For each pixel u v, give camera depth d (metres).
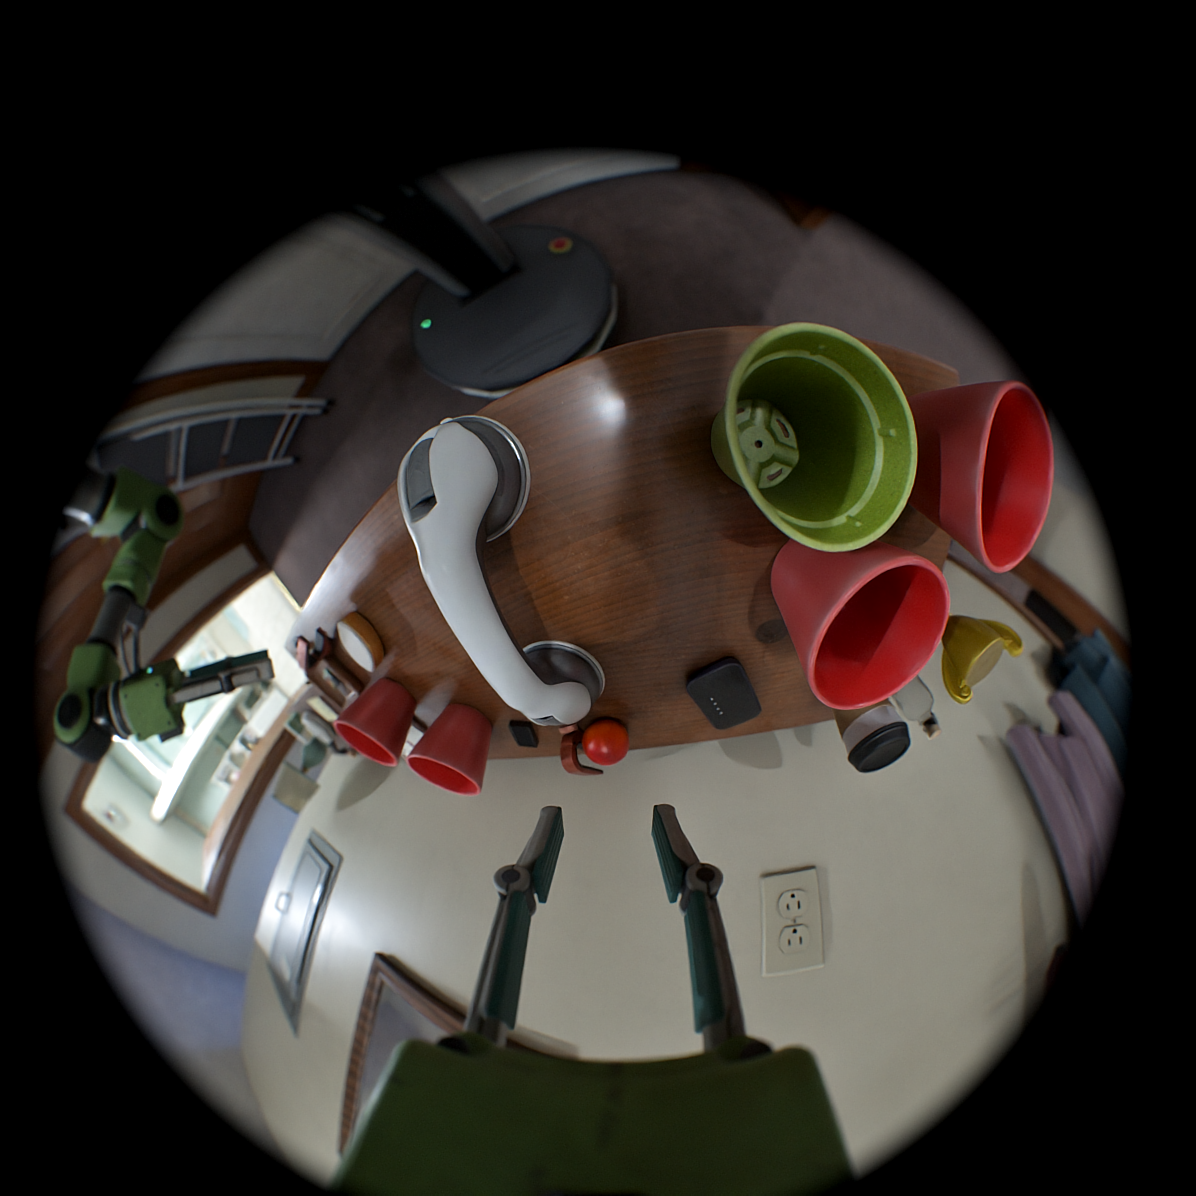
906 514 0.077
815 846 0.202
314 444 0.469
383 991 0.199
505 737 0.386
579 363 0.076
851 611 0.136
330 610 0.236
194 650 0.961
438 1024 0.160
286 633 1.432
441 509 0.106
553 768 0.431
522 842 0.356
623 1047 0.127
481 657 0.163
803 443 0.078
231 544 0.590
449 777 0.349
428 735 0.291
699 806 0.300
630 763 0.384
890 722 0.125
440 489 0.101
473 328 0.203
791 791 0.257
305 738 0.611
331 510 0.741
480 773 0.306
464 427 0.094
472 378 0.315
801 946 0.137
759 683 0.239
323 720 0.571
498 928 0.078
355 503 0.738
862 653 0.125
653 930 0.219
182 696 0.074
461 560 0.121
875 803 0.187
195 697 0.091
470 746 0.302
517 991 0.059
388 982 0.209
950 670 0.075
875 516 0.055
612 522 0.156
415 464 0.095
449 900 0.317
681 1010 0.144
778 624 0.187
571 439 0.116
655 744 0.344
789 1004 0.103
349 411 0.412
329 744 0.722
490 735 0.358
